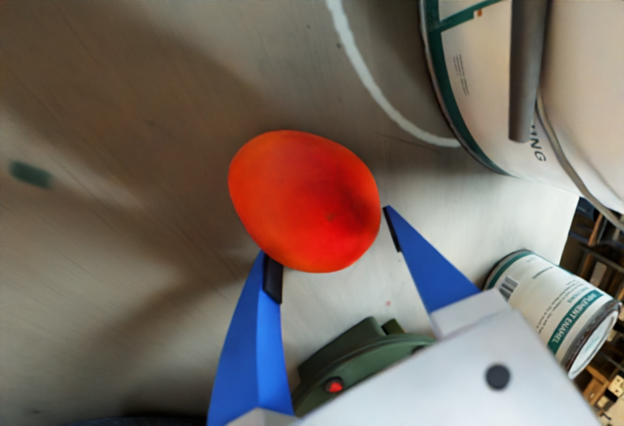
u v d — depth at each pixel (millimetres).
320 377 61
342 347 103
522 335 52
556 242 256
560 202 206
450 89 56
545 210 199
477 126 72
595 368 2199
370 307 118
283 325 72
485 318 62
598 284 1940
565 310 181
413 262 64
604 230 1171
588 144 58
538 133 63
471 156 103
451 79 51
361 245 63
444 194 110
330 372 63
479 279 197
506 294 196
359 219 54
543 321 186
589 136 55
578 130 54
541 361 51
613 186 75
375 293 116
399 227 70
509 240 192
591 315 177
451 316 58
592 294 189
